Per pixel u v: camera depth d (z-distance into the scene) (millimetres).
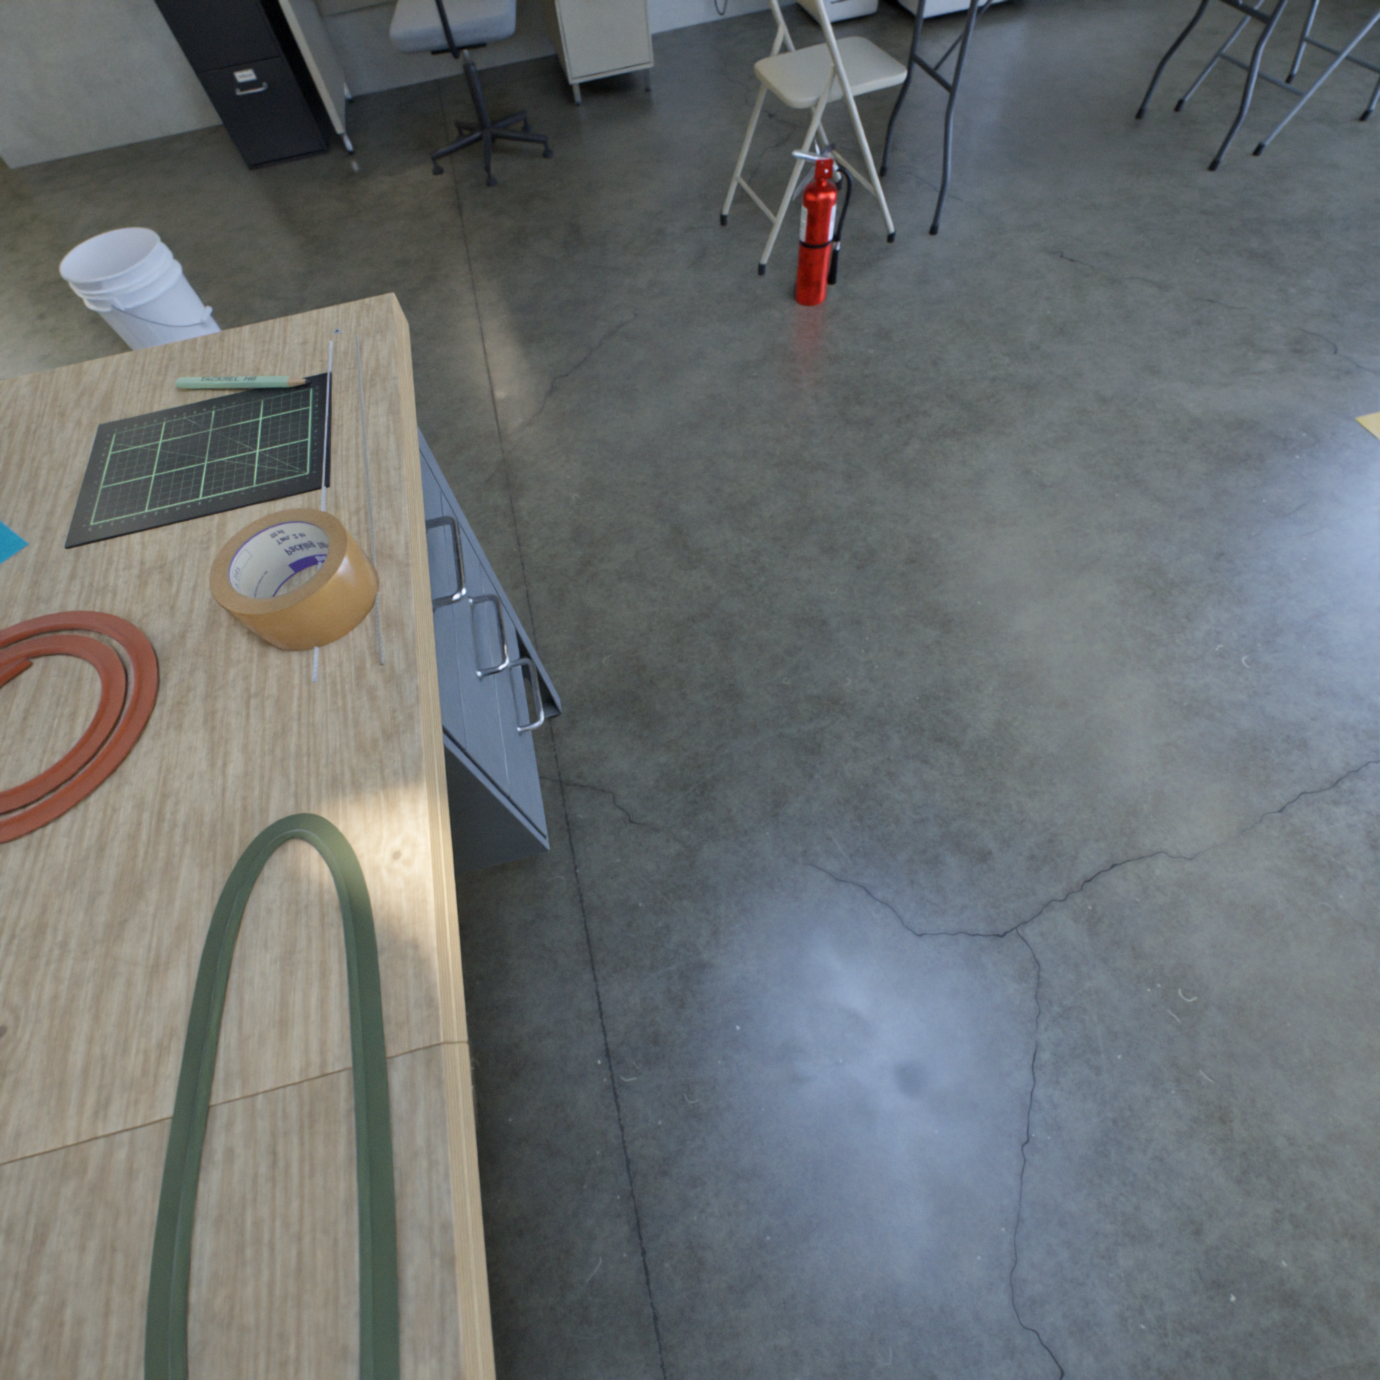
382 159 2920
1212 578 1520
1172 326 1949
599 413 1977
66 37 2902
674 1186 1058
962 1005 1146
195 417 642
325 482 581
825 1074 1114
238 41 2631
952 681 1449
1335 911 1168
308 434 615
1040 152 2483
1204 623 1466
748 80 2994
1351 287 1966
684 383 2011
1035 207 2309
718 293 2221
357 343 679
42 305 2558
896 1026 1139
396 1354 296
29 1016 385
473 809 761
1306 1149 1014
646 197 2567
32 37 2879
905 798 1332
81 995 388
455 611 766
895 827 1305
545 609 1639
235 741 463
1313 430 1709
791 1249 1008
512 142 2893
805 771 1377
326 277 2481
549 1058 1160
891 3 3280
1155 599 1506
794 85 1931
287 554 519
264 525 495
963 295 2104
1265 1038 1086
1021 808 1302
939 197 2184
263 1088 356
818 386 1953
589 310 2236
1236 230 2148
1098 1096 1068
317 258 2554
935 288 2134
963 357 1961
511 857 940
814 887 1263
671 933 1244
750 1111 1098
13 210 2985
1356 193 2190
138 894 415
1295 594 1482
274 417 631
